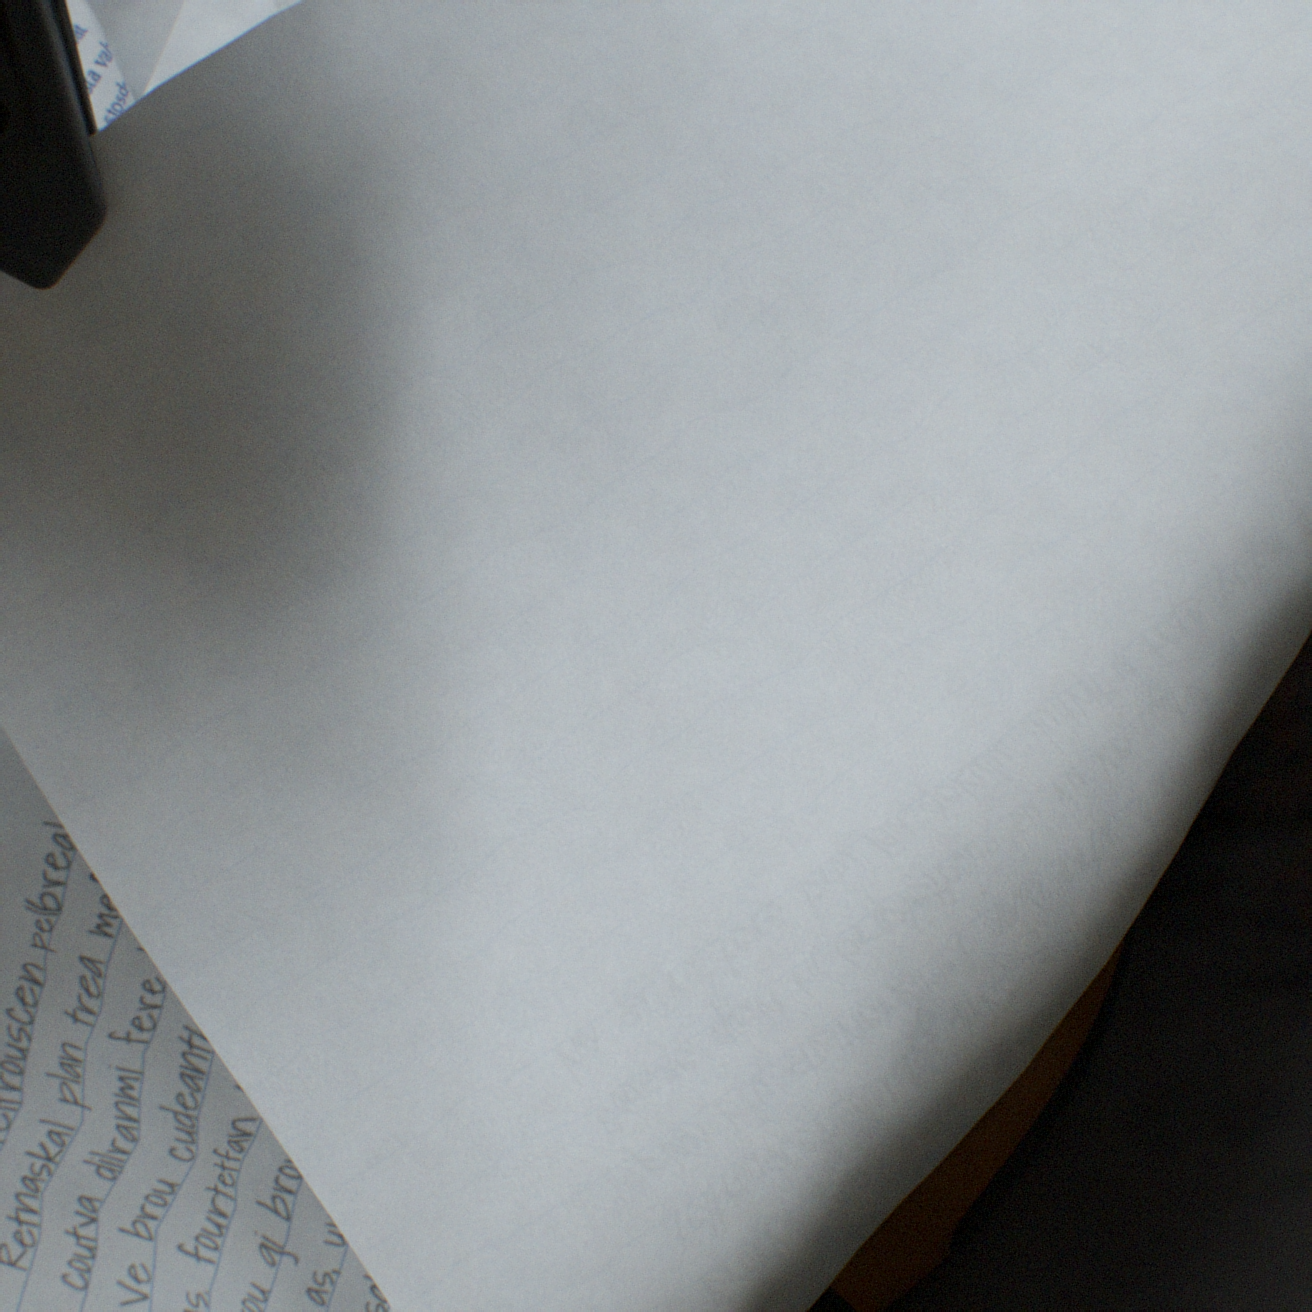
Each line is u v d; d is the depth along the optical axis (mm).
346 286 421
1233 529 430
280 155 416
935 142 455
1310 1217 458
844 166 451
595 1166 393
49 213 398
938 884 408
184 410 415
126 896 404
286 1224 447
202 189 408
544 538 423
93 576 412
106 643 411
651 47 452
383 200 425
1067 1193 459
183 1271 449
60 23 392
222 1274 448
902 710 416
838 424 433
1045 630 421
